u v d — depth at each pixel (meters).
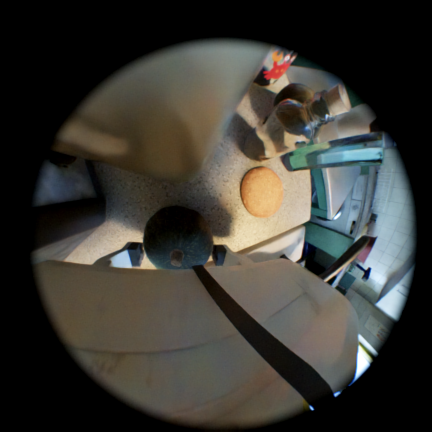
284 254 0.189
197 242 0.079
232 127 0.085
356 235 0.511
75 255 0.079
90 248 0.087
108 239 0.094
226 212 0.124
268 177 0.110
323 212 0.249
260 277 0.056
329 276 0.125
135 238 0.106
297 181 0.130
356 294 0.719
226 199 0.118
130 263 0.065
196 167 0.064
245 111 0.077
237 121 0.082
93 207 0.053
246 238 0.145
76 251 0.078
